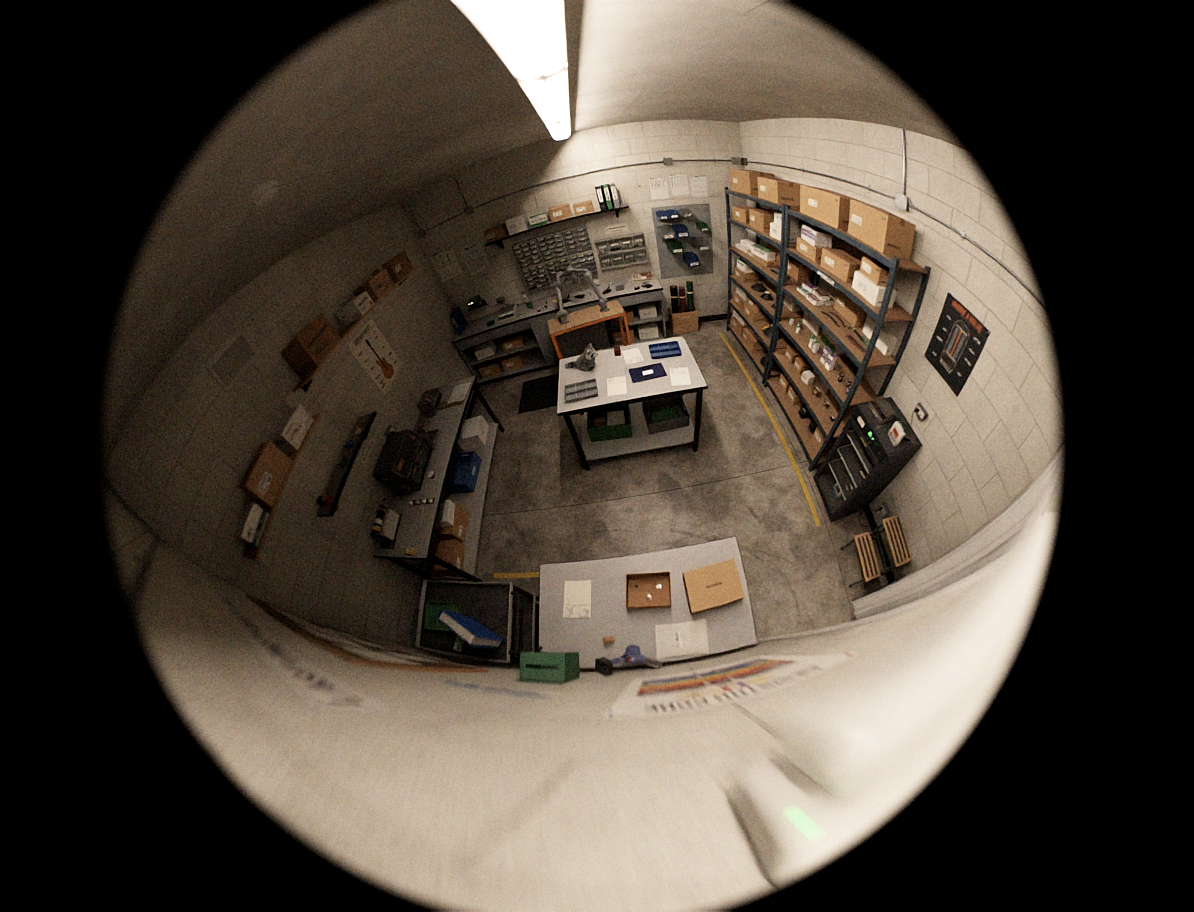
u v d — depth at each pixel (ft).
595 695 1.836
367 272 6.786
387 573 6.498
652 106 4.068
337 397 5.851
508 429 11.705
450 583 5.359
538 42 0.769
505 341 12.716
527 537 8.634
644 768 0.490
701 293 11.937
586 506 8.812
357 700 0.713
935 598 0.747
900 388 4.115
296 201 1.806
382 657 2.195
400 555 5.945
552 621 4.602
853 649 1.003
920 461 3.657
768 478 7.721
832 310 5.552
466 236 9.659
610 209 8.542
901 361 3.891
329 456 5.436
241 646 0.513
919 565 3.400
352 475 6.096
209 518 2.090
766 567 6.279
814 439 7.310
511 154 7.185
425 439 8.176
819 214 3.896
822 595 5.259
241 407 3.086
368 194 4.081
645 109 4.381
